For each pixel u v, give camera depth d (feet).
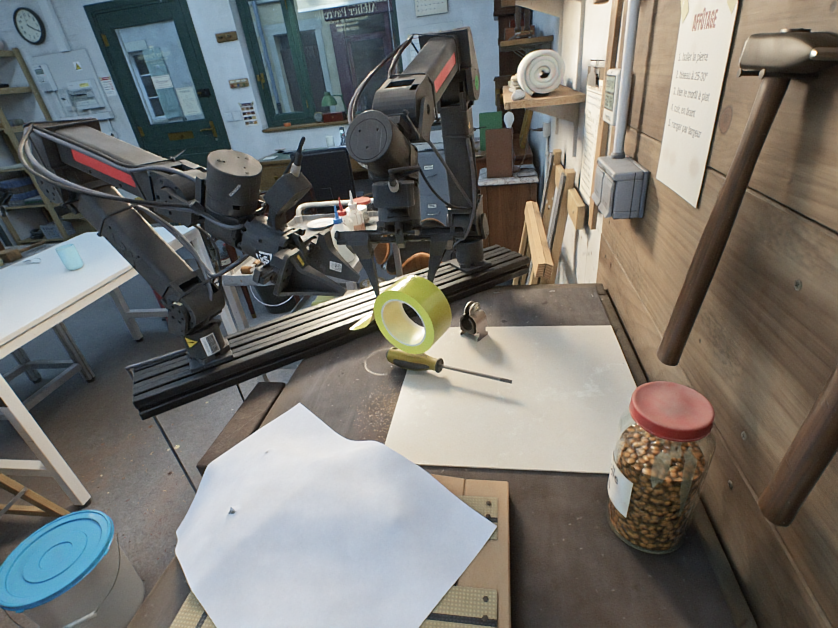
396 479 1.617
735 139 1.363
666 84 1.924
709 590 1.306
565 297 2.965
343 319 2.765
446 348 2.566
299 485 1.632
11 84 14.725
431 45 2.233
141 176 1.882
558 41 5.648
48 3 13.153
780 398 1.159
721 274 1.466
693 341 1.694
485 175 8.156
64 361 7.857
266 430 2.131
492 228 8.173
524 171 8.106
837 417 0.832
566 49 5.243
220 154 1.729
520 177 7.734
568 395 2.104
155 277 2.225
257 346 2.574
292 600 1.333
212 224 1.826
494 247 3.536
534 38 6.494
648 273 2.209
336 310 2.869
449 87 2.474
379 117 1.637
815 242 1.019
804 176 1.053
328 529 1.485
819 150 1.001
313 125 13.836
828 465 0.987
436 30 12.126
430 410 2.116
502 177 7.876
